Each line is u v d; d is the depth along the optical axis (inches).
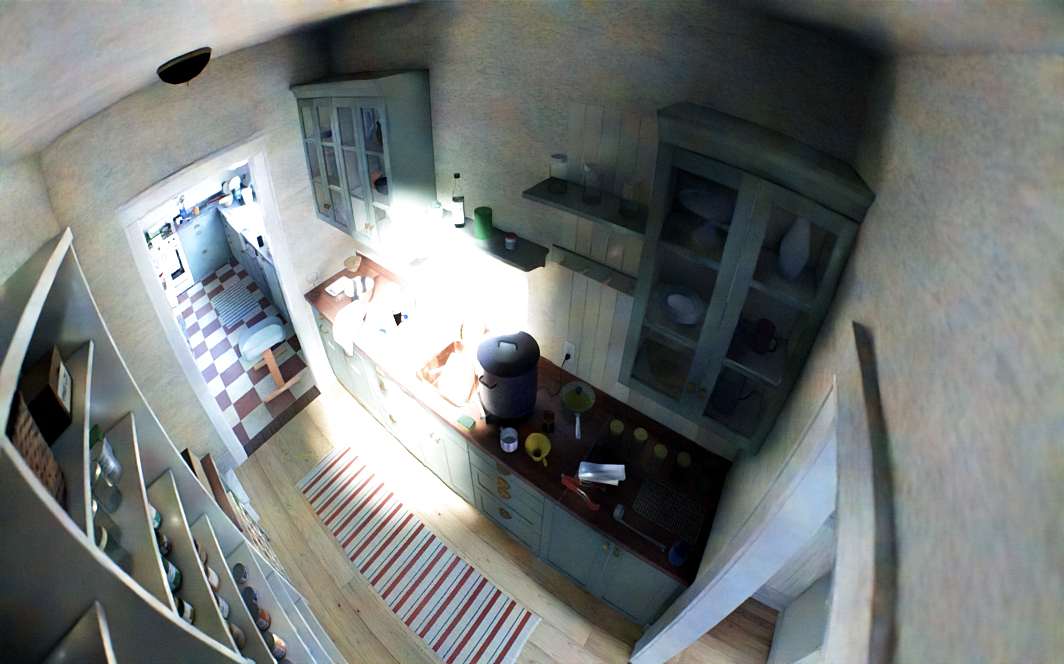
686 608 50.02
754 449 50.82
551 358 90.42
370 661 70.95
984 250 9.00
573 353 84.21
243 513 75.21
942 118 13.43
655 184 44.57
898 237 20.41
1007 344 6.68
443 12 64.83
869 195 27.04
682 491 69.40
